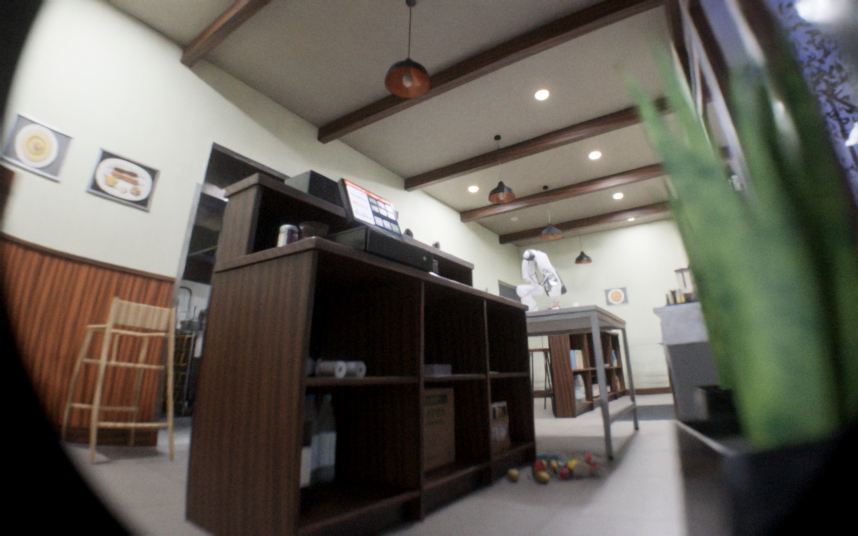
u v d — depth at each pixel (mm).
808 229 469
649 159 5111
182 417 3915
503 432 2112
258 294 1267
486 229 7429
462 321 2087
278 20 2939
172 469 1786
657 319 6738
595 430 3168
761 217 497
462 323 2083
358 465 1499
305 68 3445
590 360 5624
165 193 2776
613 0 2802
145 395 2338
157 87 2858
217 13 2826
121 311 1975
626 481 1651
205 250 4843
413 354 1533
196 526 1098
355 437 1549
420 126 4321
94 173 2365
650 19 3001
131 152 2613
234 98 3459
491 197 4344
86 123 2372
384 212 1803
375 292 1737
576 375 4501
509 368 2431
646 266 7115
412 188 5389
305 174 1774
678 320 2746
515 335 2479
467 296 1990
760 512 319
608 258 7524
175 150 2904
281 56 3295
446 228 6170
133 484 1415
